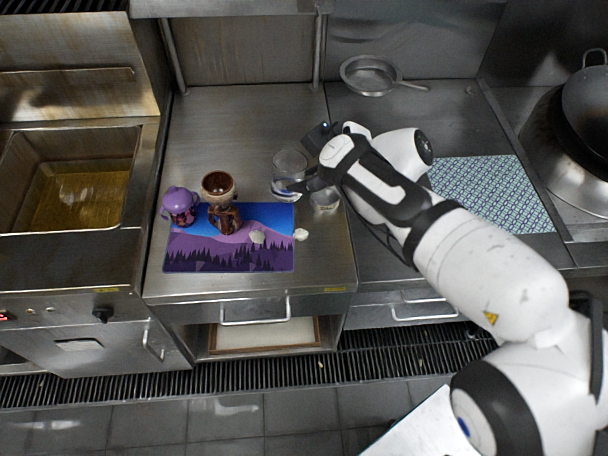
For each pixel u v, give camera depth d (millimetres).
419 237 488
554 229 1127
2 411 1549
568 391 369
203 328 1557
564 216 1216
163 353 1293
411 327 1911
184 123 1345
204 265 1031
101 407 1566
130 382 1624
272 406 1587
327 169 631
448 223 481
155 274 1017
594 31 1410
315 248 1074
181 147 1279
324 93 1459
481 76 1533
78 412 1553
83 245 980
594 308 406
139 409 1566
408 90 1480
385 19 1315
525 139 1347
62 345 1195
